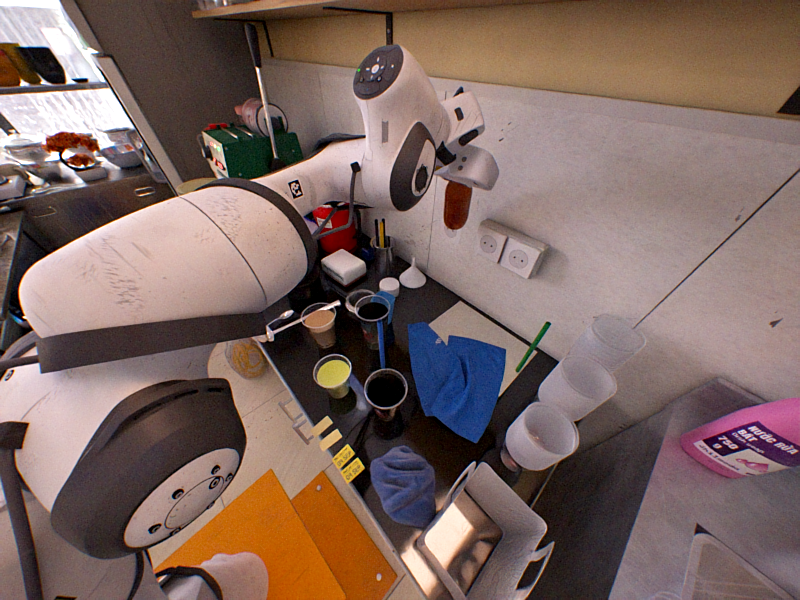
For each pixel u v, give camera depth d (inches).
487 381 27.71
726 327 17.87
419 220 35.67
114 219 65.52
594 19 15.89
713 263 16.85
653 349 21.91
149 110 41.36
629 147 17.14
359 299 36.33
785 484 17.92
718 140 14.40
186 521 6.97
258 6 25.46
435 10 22.12
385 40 26.91
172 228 6.71
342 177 14.59
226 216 7.44
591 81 17.29
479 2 17.53
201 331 7.00
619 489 20.34
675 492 17.51
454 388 26.35
